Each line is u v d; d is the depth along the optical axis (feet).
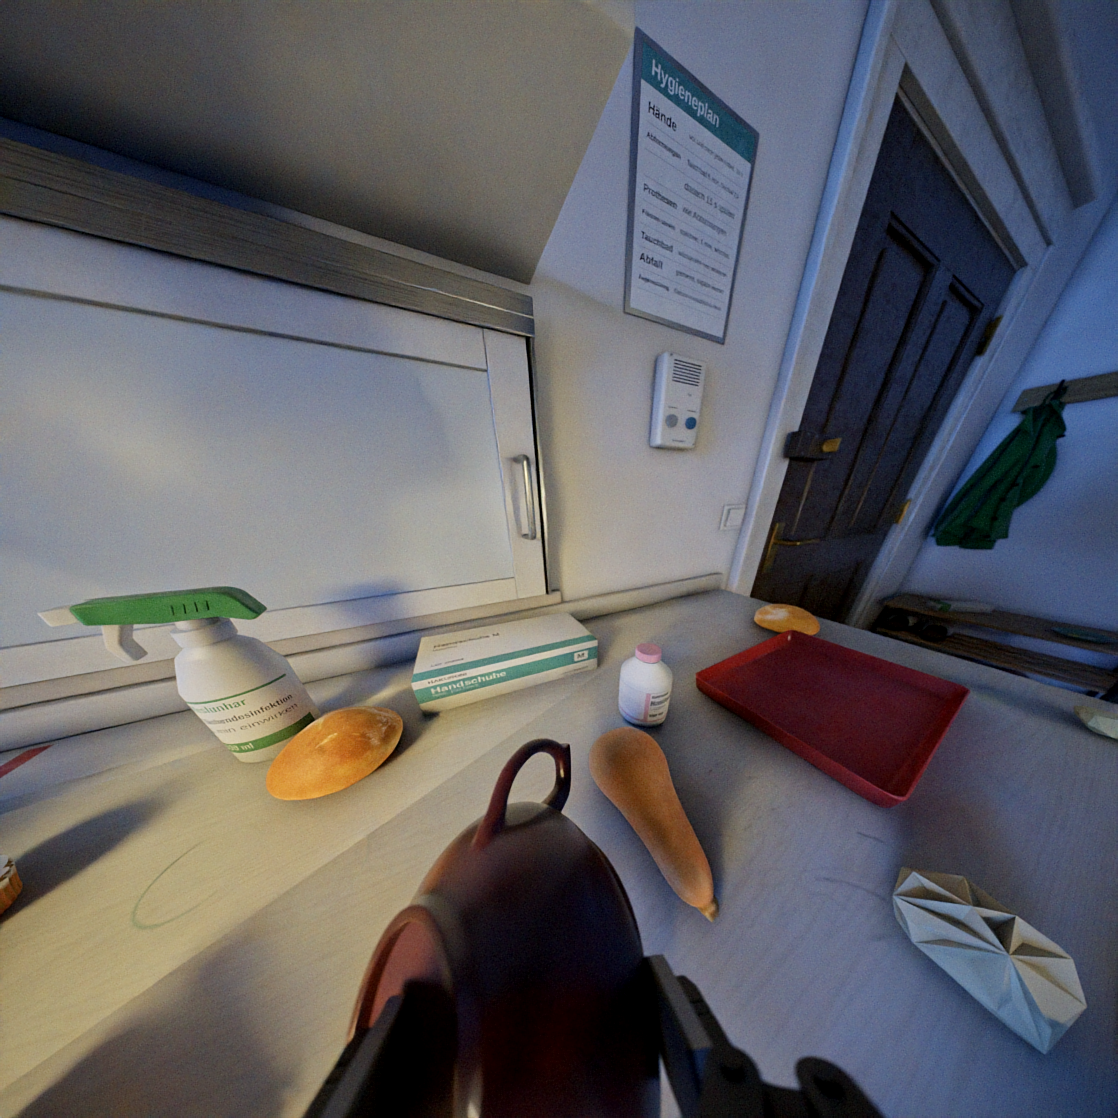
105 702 0.991
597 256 1.182
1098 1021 0.412
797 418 2.048
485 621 1.538
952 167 1.852
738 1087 0.185
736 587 2.509
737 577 2.463
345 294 0.867
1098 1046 0.394
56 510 0.803
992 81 1.623
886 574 4.510
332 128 0.641
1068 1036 0.401
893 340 2.304
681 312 1.419
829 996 0.438
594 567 1.817
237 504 0.958
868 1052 0.393
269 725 0.838
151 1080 0.386
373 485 1.102
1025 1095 0.363
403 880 0.586
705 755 0.855
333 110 0.612
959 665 1.270
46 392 0.727
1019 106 1.812
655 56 1.019
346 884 0.582
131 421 0.801
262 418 0.908
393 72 0.561
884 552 3.965
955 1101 0.360
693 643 1.520
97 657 0.932
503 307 1.027
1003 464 3.694
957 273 2.313
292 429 0.947
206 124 0.630
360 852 0.635
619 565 1.905
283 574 1.085
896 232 1.884
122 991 0.458
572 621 1.438
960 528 4.182
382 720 0.883
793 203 1.469
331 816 0.711
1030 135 1.962
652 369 1.478
